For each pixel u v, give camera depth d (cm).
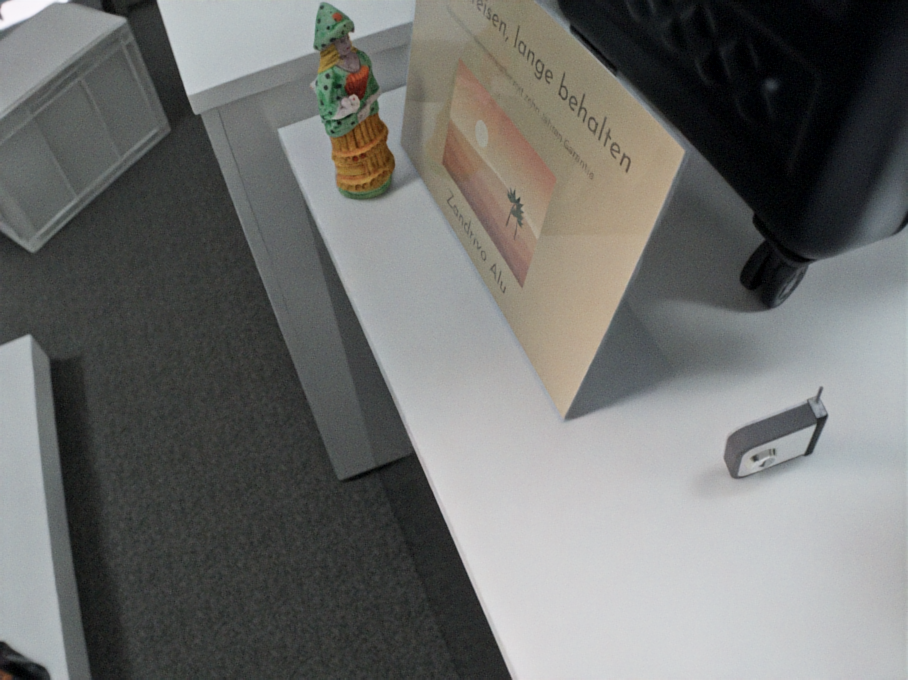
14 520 142.6
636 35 59.7
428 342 62.4
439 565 83.2
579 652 46.5
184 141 229.1
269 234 94.7
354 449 144.2
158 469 164.6
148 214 212.7
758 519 48.8
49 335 193.3
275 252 97.5
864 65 36.6
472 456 56.0
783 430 45.8
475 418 57.7
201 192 213.8
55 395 181.6
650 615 46.8
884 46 34.8
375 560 144.6
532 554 50.9
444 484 55.1
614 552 49.8
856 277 58.1
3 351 168.7
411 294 65.5
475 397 58.7
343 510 151.7
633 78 63.0
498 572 50.6
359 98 64.5
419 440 57.5
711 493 50.6
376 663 133.1
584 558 50.0
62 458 170.7
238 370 176.0
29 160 197.2
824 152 42.8
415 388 60.2
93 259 206.4
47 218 211.4
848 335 55.3
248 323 183.4
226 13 83.5
